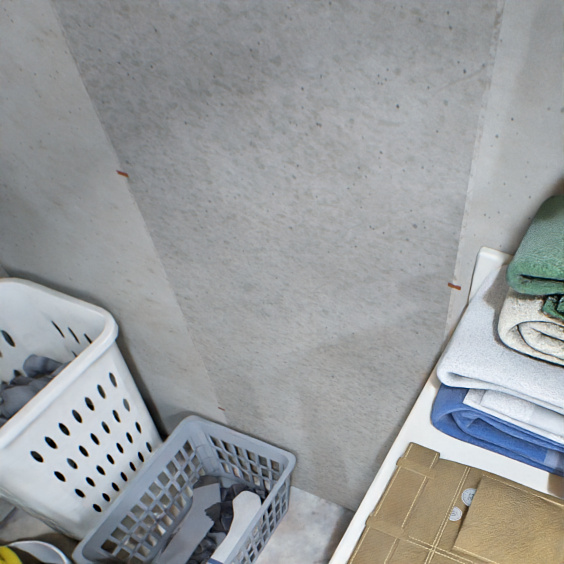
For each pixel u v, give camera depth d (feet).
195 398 4.511
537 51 1.645
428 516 1.776
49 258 3.617
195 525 4.674
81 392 3.613
